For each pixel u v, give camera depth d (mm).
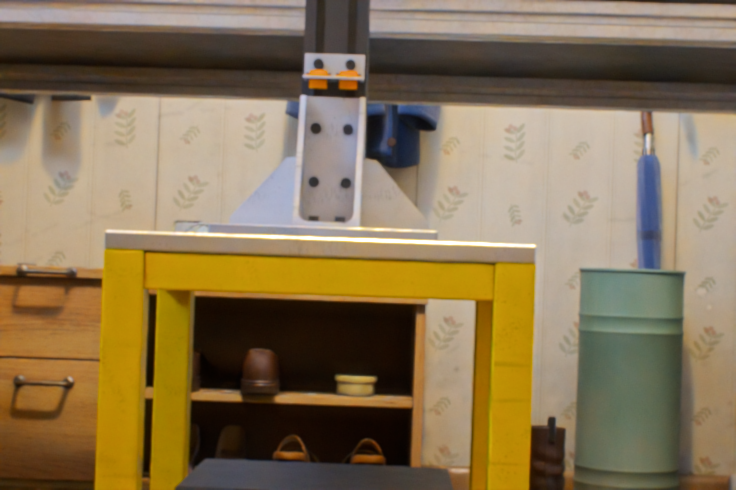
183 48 2099
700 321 3005
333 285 1245
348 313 2987
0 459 2691
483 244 1241
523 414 1237
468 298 1242
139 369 1246
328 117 1384
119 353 1246
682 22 1634
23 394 2693
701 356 3004
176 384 1528
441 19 1647
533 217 3011
